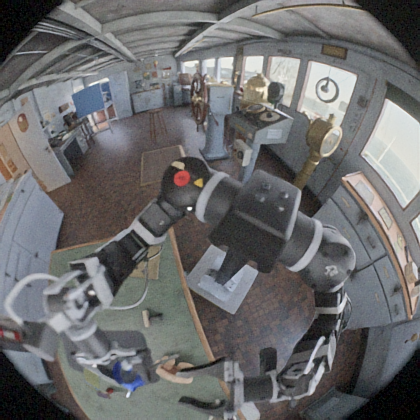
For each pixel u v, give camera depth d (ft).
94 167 7.509
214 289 2.492
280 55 4.042
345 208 2.803
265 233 0.575
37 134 3.273
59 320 0.224
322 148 2.947
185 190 0.819
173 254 1.700
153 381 0.656
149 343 0.991
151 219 0.895
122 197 5.912
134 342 0.961
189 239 4.832
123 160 7.800
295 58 3.473
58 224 4.348
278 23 1.908
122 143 9.356
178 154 7.985
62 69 2.754
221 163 7.552
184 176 0.838
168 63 11.570
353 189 2.451
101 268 0.561
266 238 0.594
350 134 3.192
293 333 2.767
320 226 0.610
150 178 6.705
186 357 0.930
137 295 1.334
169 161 7.536
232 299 2.394
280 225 0.549
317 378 0.194
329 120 2.492
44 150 4.192
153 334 1.069
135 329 1.072
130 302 1.268
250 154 4.223
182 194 0.819
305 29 1.575
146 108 14.699
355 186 2.552
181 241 4.773
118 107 12.830
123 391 0.435
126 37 3.037
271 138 3.446
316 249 0.558
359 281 2.254
